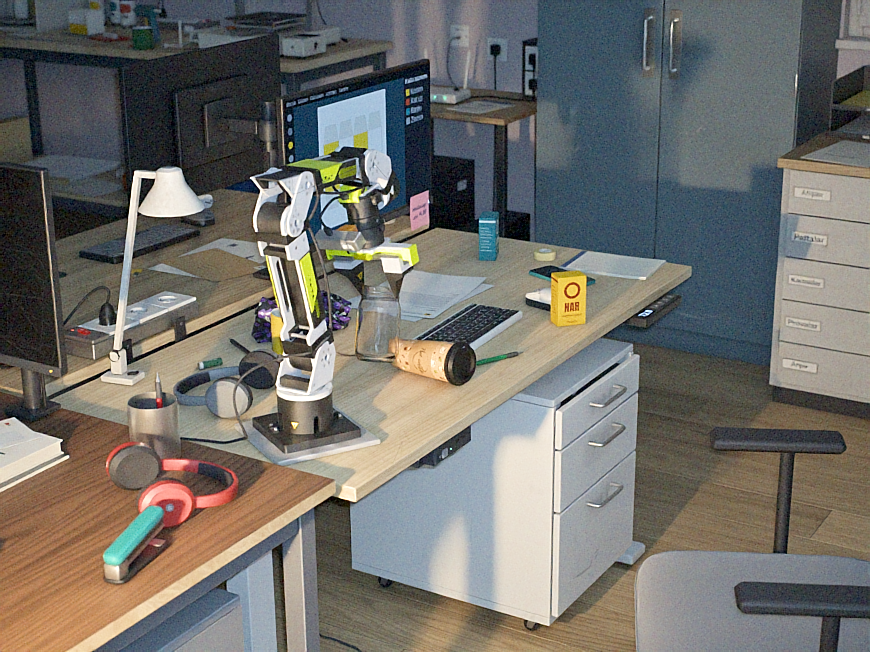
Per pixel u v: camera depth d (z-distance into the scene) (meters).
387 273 2.600
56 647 1.860
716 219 4.783
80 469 2.372
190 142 3.250
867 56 4.794
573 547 3.218
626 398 3.338
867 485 4.000
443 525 3.295
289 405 2.478
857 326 4.303
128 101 3.089
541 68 4.959
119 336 2.768
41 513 2.222
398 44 5.723
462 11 5.534
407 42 5.699
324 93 2.915
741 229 4.748
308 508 2.277
